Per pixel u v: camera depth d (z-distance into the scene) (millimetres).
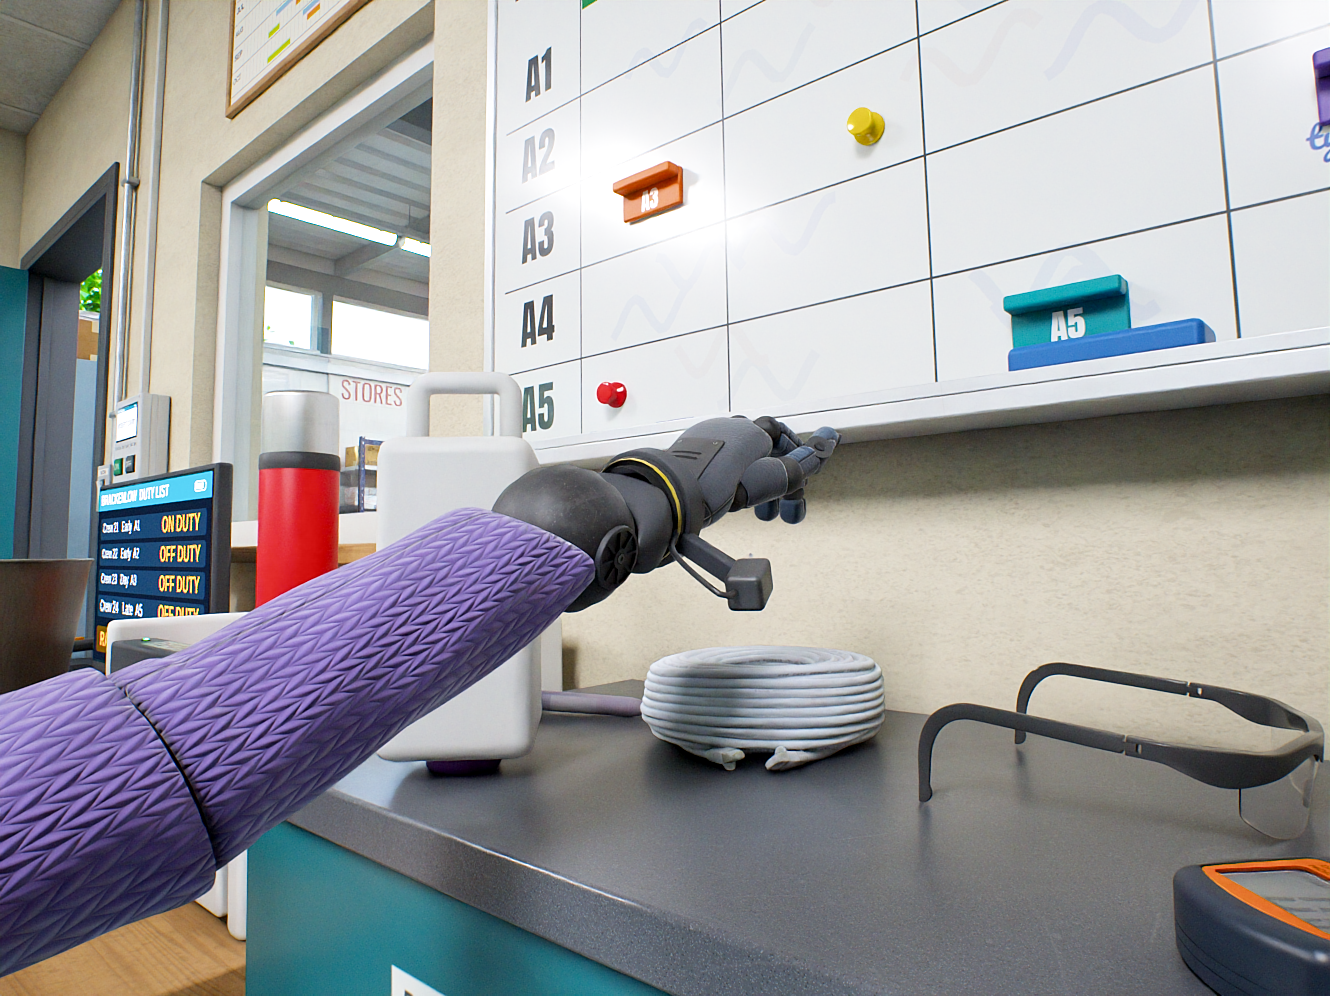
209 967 595
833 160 738
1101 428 597
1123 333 525
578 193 957
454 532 337
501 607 329
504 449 500
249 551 1361
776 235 773
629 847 378
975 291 647
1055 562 612
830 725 523
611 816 423
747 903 316
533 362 992
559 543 360
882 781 478
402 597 302
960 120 662
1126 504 583
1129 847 364
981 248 646
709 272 823
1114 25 590
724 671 529
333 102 1501
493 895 373
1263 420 533
